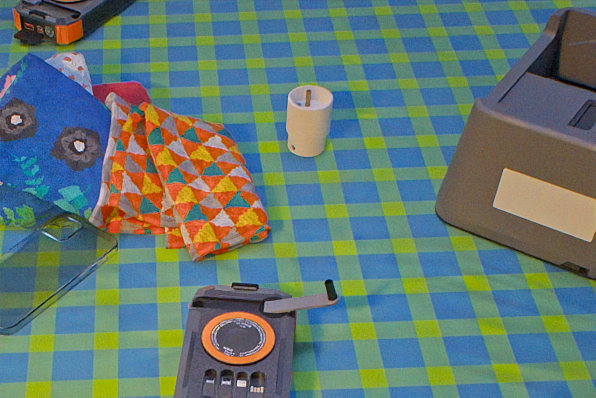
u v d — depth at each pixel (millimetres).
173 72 1121
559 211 858
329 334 841
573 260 874
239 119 1056
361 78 1103
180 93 1093
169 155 930
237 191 927
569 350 822
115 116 948
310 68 1120
